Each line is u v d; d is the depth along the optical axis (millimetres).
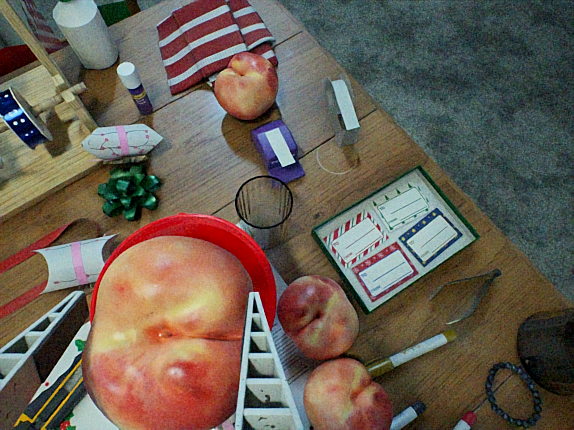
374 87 1555
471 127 1500
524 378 460
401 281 501
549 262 1310
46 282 489
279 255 512
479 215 543
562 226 1360
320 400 384
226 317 172
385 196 544
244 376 130
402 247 520
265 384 128
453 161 1442
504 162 1447
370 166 565
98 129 494
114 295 168
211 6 626
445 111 1523
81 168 534
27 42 470
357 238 521
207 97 601
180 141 571
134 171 529
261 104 539
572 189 1415
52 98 485
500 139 1484
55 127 557
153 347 168
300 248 517
